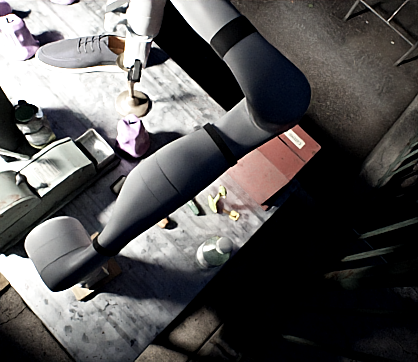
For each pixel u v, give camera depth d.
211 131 0.512
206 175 0.498
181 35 2.099
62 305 0.780
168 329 1.513
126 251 0.851
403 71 2.383
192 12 0.490
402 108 2.255
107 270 0.812
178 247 0.880
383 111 2.210
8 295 1.431
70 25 1.051
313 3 2.441
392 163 1.790
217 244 0.689
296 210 1.840
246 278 1.661
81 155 0.810
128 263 0.842
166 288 0.839
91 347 0.762
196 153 0.493
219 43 0.470
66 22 1.052
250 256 1.703
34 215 0.784
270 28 2.267
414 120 2.066
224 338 1.425
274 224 1.787
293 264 1.596
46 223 0.514
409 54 2.461
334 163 1.992
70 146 0.810
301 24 2.339
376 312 0.809
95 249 0.494
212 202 0.919
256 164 0.823
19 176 0.701
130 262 0.844
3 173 0.708
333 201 1.818
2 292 1.430
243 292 1.635
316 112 2.095
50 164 0.770
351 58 2.320
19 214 0.724
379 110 2.206
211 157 0.501
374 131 2.136
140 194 0.483
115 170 0.918
